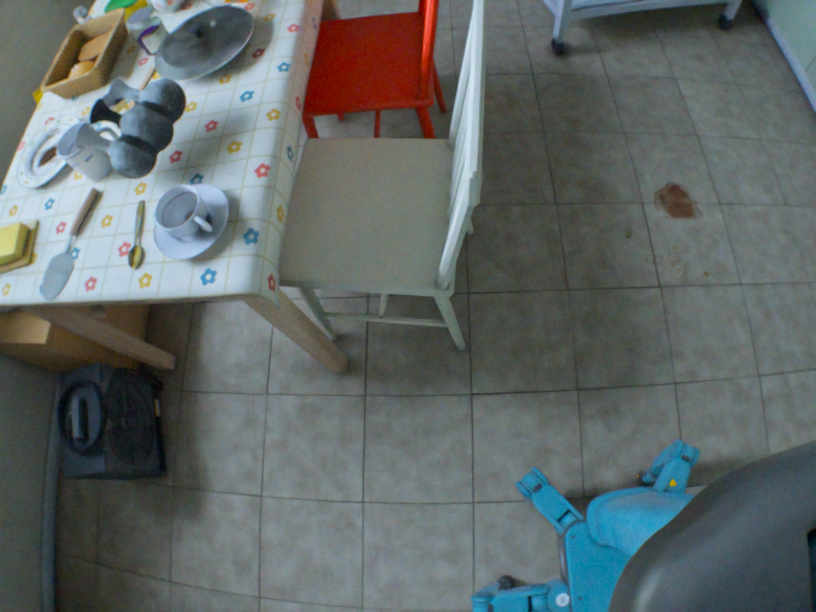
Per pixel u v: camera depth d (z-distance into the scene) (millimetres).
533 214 1484
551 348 1330
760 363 1236
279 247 741
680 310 1324
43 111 882
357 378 1357
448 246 753
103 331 1084
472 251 1460
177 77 800
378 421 1307
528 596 906
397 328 1397
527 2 1862
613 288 1373
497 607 897
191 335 1457
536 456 1230
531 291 1397
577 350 1319
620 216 1453
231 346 1429
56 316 918
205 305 1489
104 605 1161
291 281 982
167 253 676
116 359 1312
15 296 710
